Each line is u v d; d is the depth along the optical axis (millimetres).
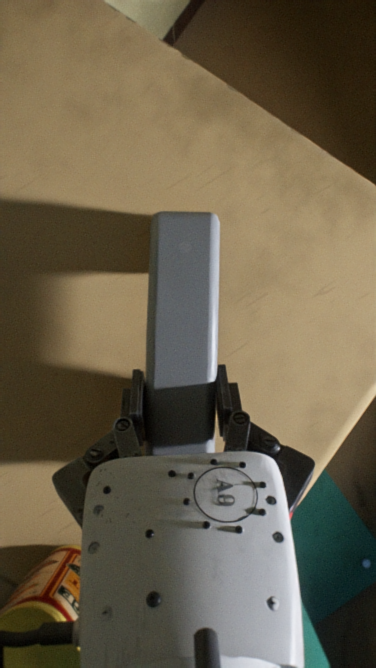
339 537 1038
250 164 324
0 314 325
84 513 218
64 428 321
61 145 328
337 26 1087
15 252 326
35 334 324
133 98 327
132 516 210
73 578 277
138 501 216
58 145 328
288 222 322
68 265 325
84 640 177
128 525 207
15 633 195
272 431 318
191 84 327
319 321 320
